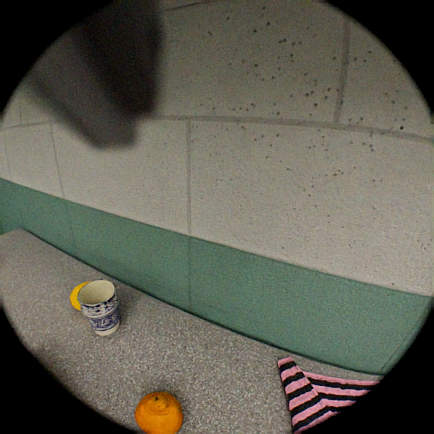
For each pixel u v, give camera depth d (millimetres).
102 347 376
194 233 406
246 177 323
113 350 373
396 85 204
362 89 223
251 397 311
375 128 233
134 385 317
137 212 455
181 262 450
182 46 293
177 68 308
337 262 308
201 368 357
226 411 289
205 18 265
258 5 233
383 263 279
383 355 322
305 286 344
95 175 475
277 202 316
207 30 270
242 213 348
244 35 254
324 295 335
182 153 357
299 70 244
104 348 375
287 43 238
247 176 322
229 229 369
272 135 287
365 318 316
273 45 245
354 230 283
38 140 543
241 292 408
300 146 277
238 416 281
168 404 247
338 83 233
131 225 478
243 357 380
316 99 248
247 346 403
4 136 664
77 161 488
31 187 659
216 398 308
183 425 264
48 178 580
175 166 372
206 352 387
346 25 204
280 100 267
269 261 359
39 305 446
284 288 363
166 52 306
